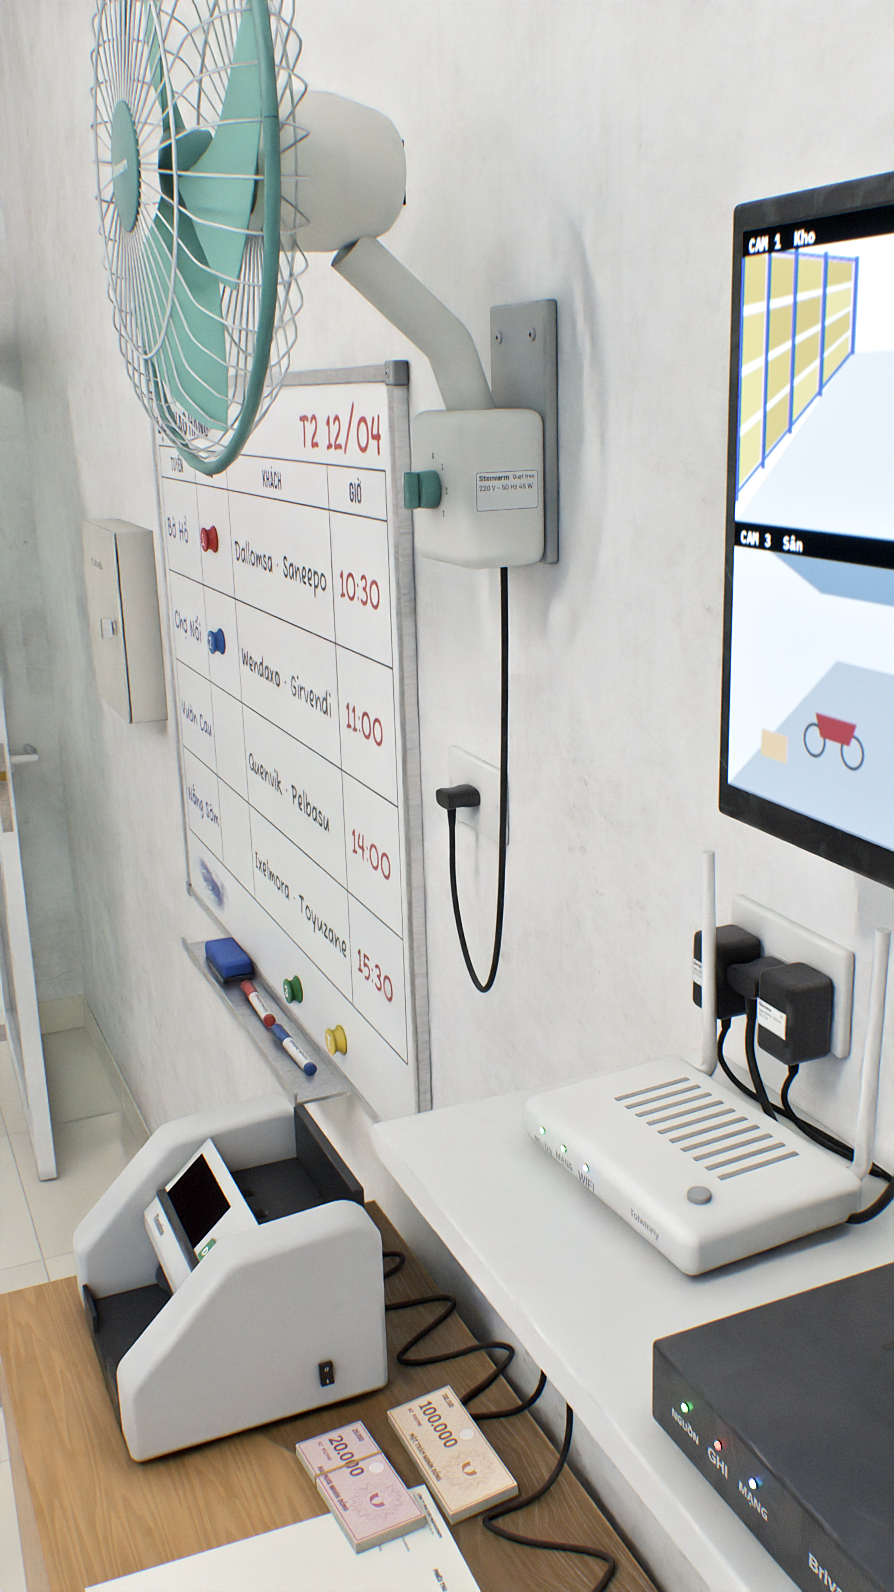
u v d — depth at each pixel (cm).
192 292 106.5
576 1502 125.9
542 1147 90.2
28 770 402.9
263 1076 231.3
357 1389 138.0
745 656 74.2
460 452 109.7
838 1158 87.9
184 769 249.7
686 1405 62.3
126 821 318.1
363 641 156.7
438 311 109.6
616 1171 81.3
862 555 64.8
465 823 138.0
